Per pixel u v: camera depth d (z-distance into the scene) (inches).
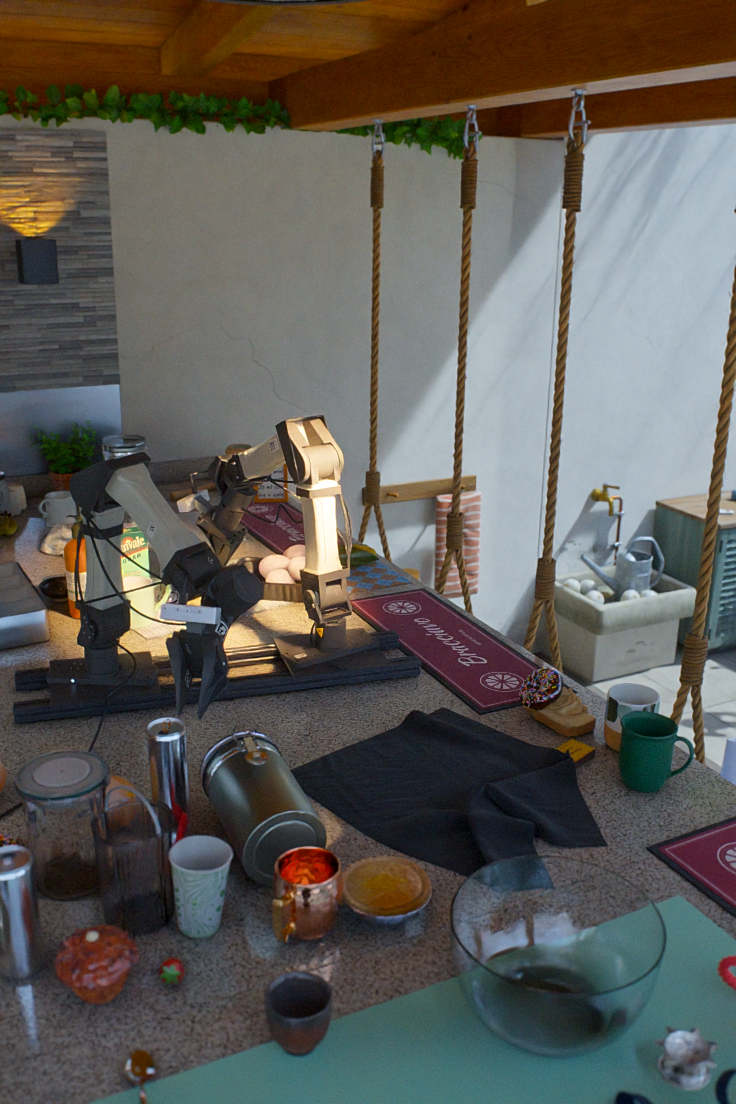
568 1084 42.08
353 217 136.06
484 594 165.02
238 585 63.11
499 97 88.59
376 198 114.31
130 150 120.85
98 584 71.27
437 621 90.07
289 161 129.91
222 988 47.30
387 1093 41.57
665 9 68.44
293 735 70.57
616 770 66.63
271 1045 43.96
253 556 106.60
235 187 127.82
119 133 119.70
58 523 115.14
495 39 86.36
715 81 110.35
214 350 132.94
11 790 63.17
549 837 58.65
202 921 50.12
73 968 44.89
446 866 56.49
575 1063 43.17
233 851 57.64
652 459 172.79
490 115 147.39
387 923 51.63
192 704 74.72
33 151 115.08
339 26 130.97
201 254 128.44
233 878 55.28
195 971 48.35
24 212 116.67
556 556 169.51
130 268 125.01
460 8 126.14
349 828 60.01
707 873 55.85
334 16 126.89
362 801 62.63
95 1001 45.83
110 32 127.64
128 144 120.54
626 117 123.77
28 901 46.42
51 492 116.77
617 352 162.71
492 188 144.07
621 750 64.19
